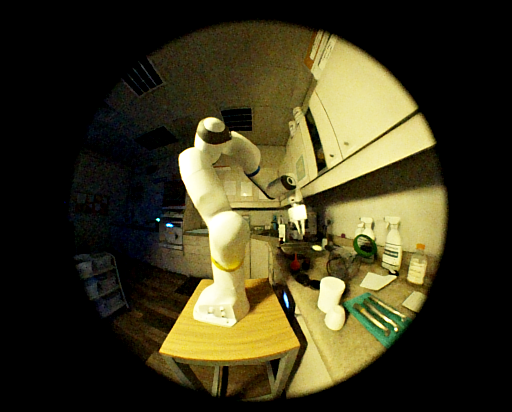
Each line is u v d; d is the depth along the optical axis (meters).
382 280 0.210
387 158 0.181
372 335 0.074
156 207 1.895
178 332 0.150
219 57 0.480
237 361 0.114
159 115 1.006
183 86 0.710
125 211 2.067
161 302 0.758
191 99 0.937
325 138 0.475
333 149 0.430
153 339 0.327
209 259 1.473
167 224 1.515
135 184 2.189
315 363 0.100
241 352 0.132
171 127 1.345
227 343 0.153
